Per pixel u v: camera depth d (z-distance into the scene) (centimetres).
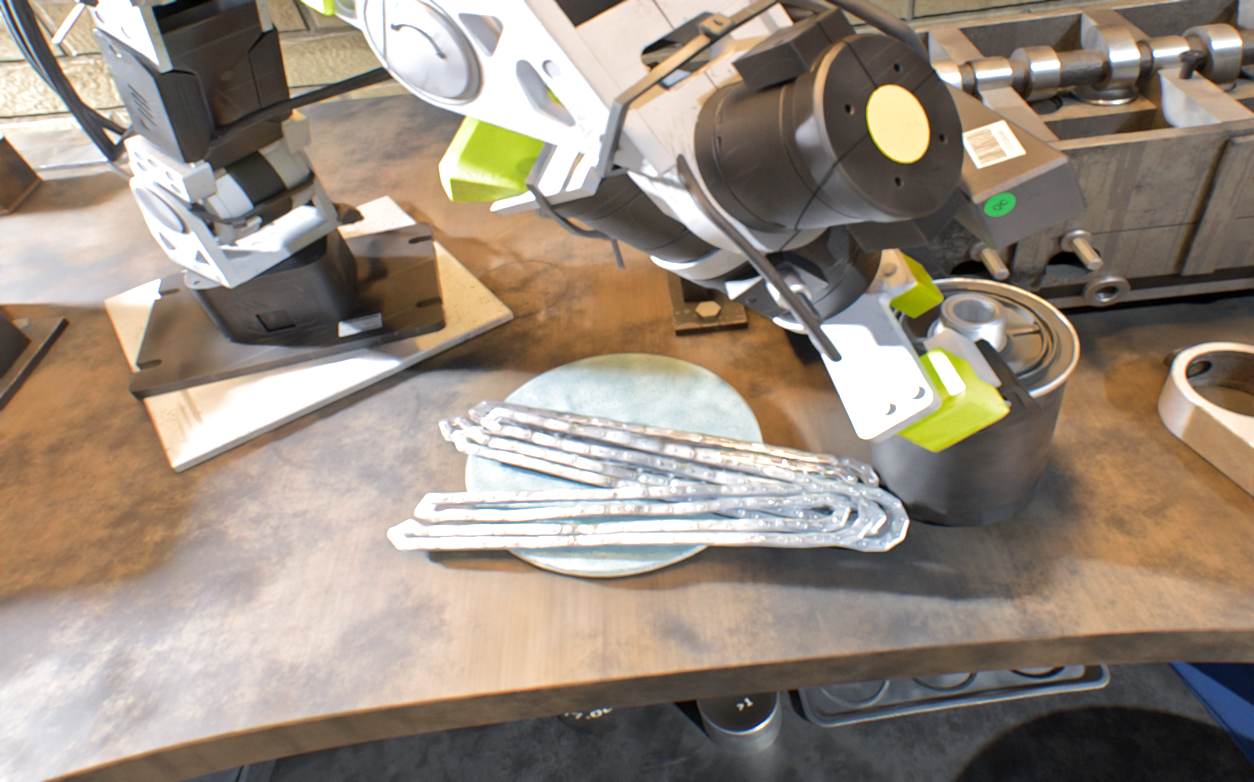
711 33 22.4
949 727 89.2
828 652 38.6
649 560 42.0
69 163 82.7
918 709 88.9
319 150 81.2
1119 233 46.7
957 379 27.5
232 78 43.7
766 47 22.5
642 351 55.0
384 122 84.5
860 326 30.8
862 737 89.1
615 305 58.9
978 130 27.7
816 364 52.5
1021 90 48.6
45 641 43.6
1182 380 44.8
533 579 42.9
